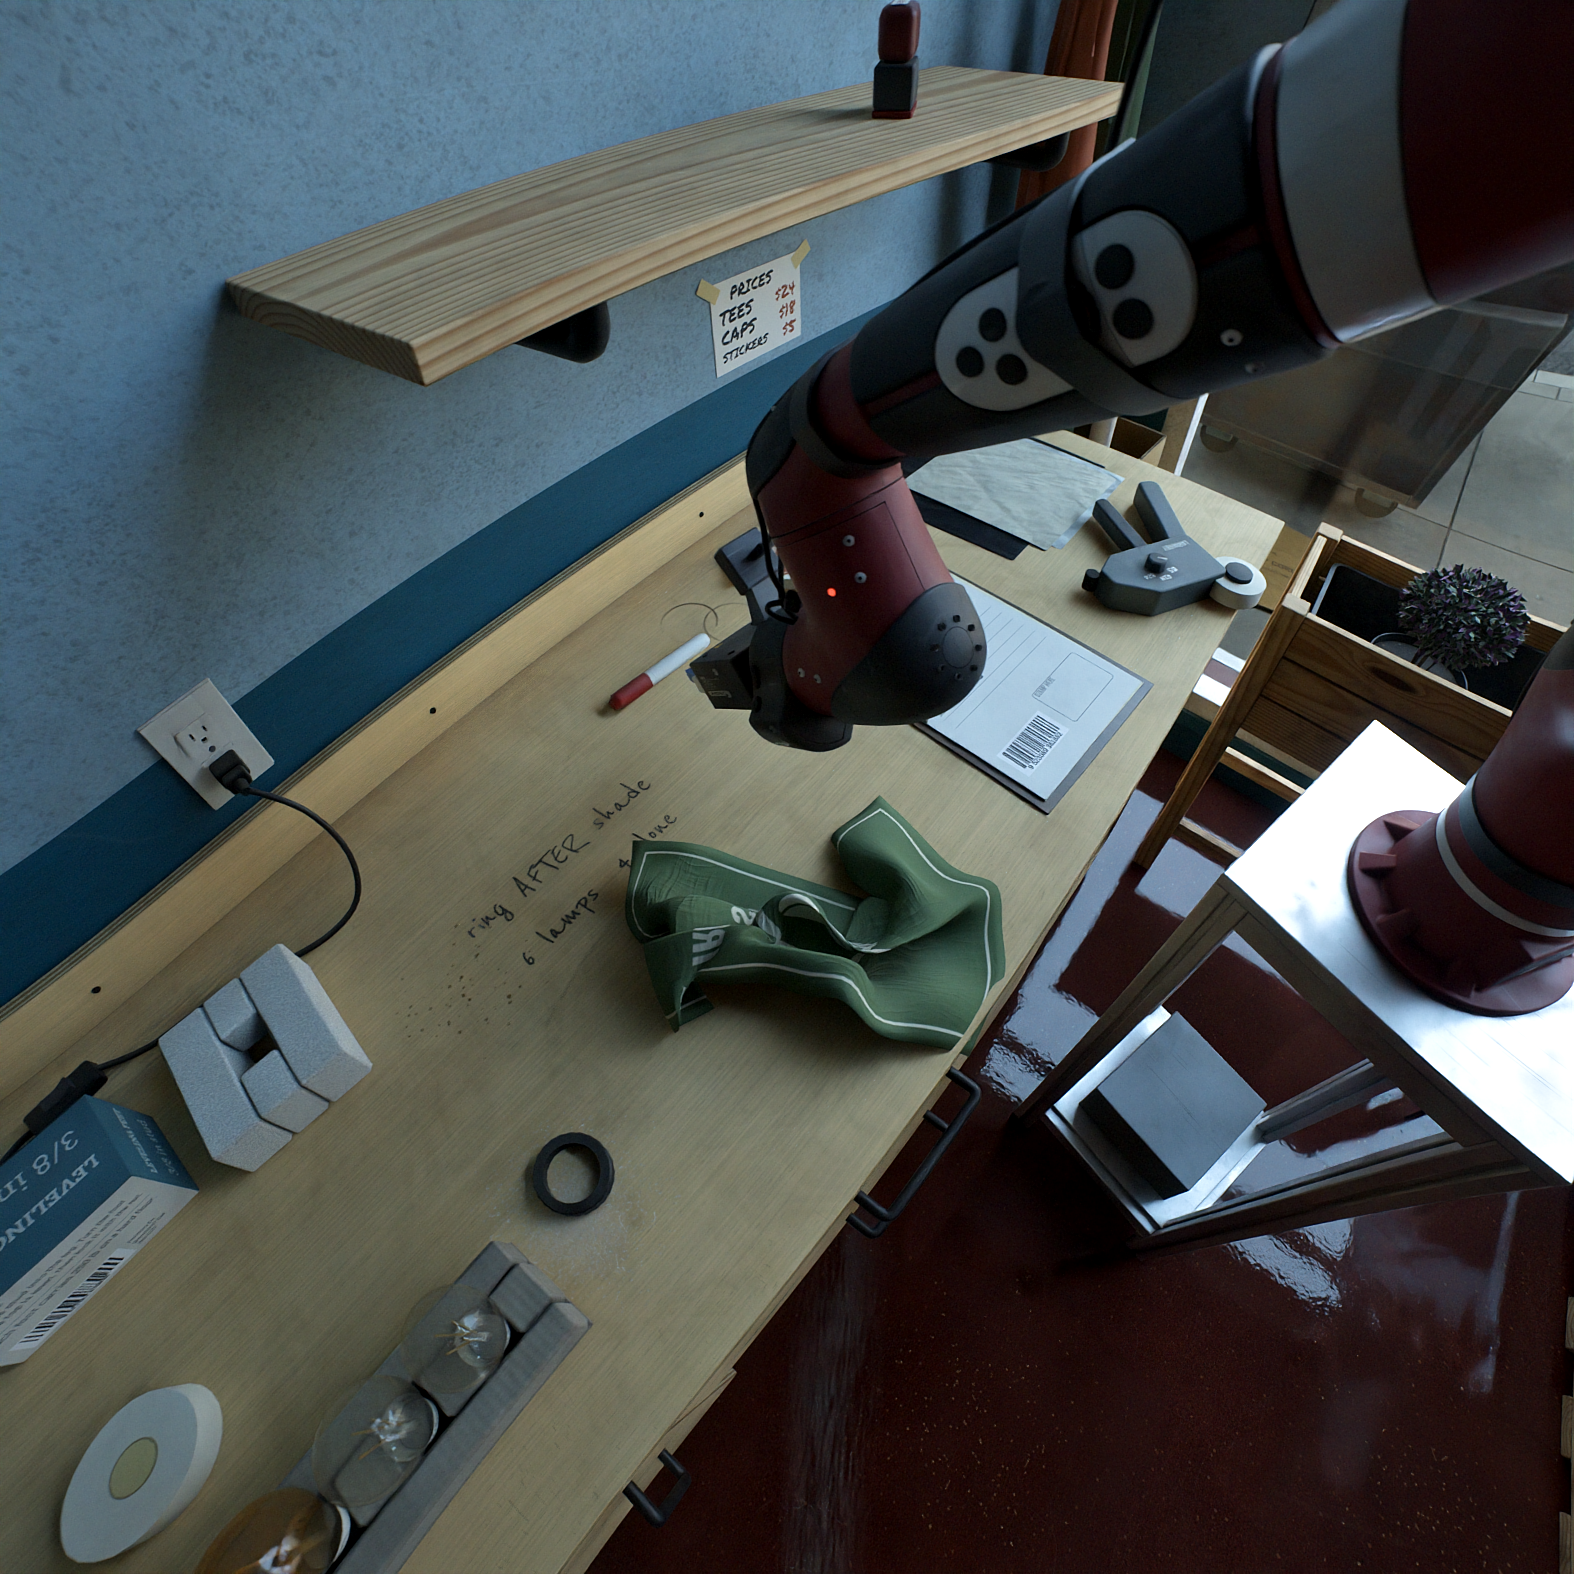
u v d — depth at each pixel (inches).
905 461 42.17
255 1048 23.65
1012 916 25.70
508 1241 20.22
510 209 19.05
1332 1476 40.34
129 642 20.21
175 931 25.15
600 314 16.94
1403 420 83.04
